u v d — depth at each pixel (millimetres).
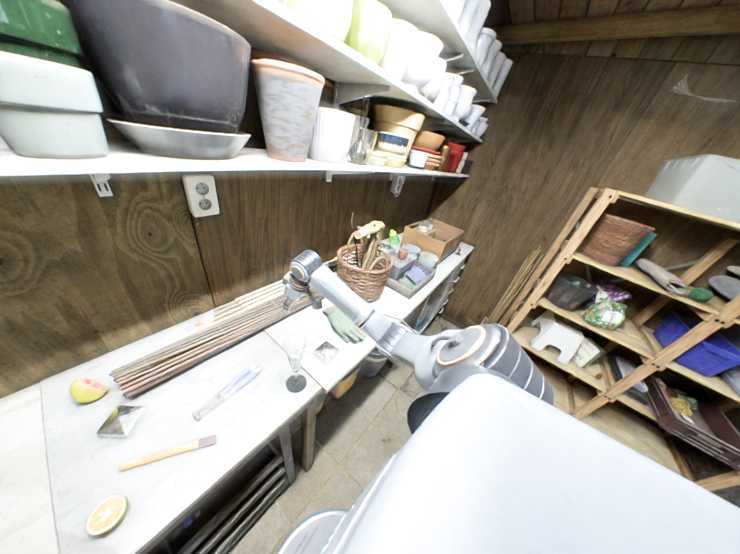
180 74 307
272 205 889
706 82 1008
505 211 1854
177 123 352
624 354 1657
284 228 995
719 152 1062
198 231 709
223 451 511
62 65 231
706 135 1069
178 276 723
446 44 924
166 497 421
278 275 1102
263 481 877
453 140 1649
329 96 839
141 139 347
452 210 2133
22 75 210
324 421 1461
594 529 74
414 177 1732
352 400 1623
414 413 208
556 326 1499
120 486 417
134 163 326
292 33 443
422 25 819
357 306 547
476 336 222
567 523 75
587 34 1171
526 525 73
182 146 368
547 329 1559
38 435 451
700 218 960
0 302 429
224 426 556
